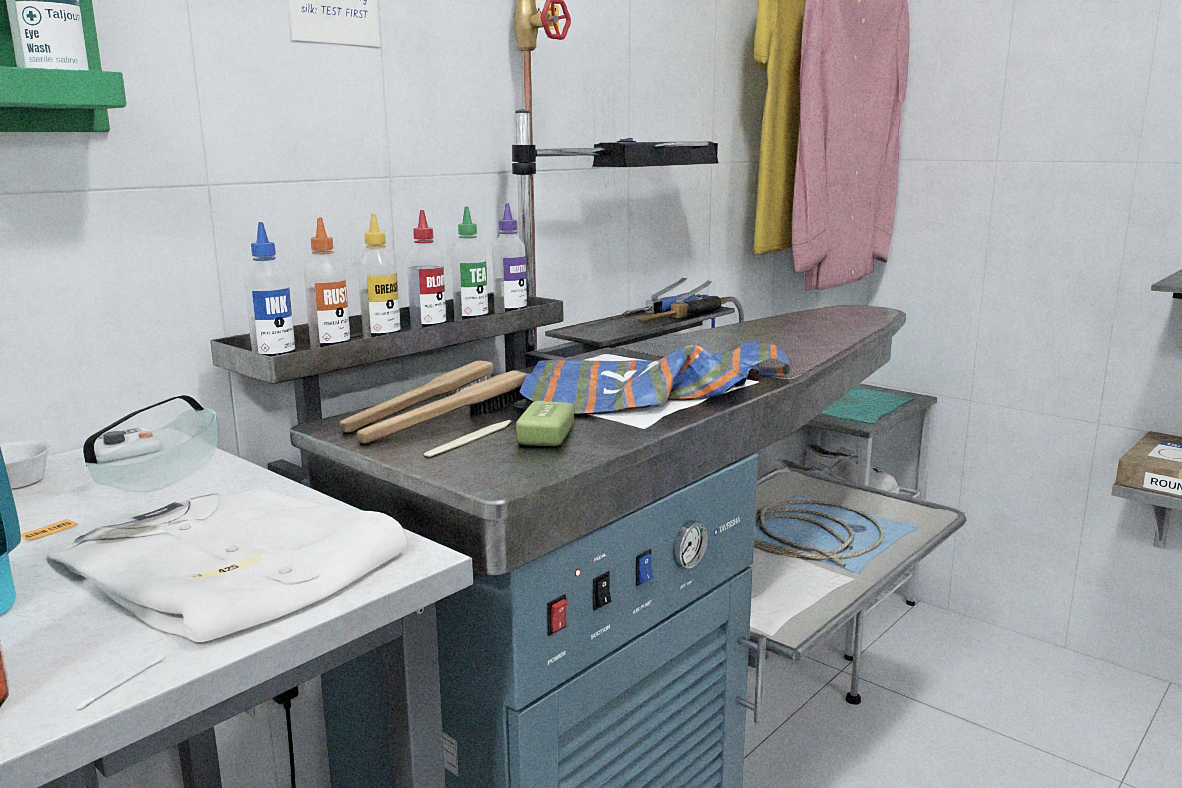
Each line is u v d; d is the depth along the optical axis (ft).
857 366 5.335
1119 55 6.590
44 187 3.623
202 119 4.038
